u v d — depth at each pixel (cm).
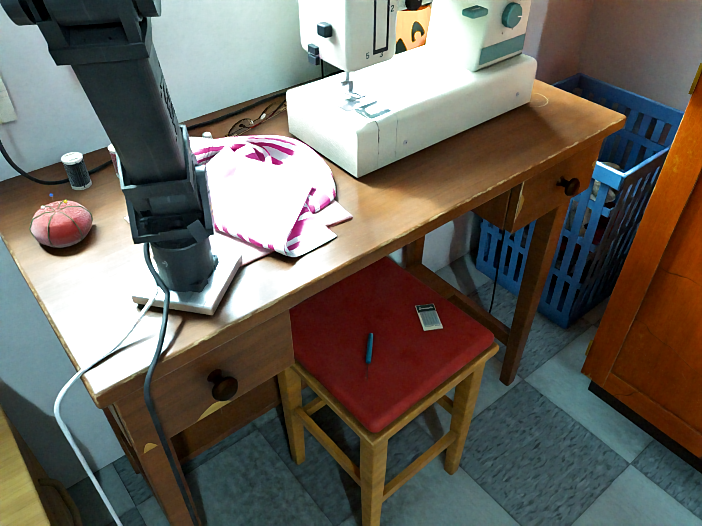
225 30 94.8
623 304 121.2
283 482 127.5
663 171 102.4
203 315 63.0
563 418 139.6
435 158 87.1
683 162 98.9
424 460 113.3
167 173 53.7
